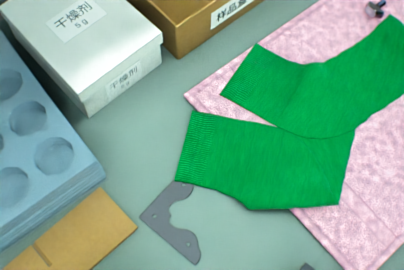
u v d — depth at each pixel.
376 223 0.524
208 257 0.517
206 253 0.518
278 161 0.552
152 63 0.606
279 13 0.654
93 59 0.554
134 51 0.557
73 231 0.524
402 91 0.592
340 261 0.507
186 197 0.544
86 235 0.522
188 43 0.609
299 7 0.658
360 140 0.567
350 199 0.536
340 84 0.594
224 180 0.551
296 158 0.554
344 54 0.617
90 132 0.581
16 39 0.643
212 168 0.557
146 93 0.603
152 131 0.581
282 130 0.570
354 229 0.522
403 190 0.539
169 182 0.553
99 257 0.512
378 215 0.528
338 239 0.517
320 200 0.521
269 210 0.538
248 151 0.561
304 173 0.544
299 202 0.523
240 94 0.593
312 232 0.522
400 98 0.591
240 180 0.550
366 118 0.576
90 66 0.550
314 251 0.517
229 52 0.627
